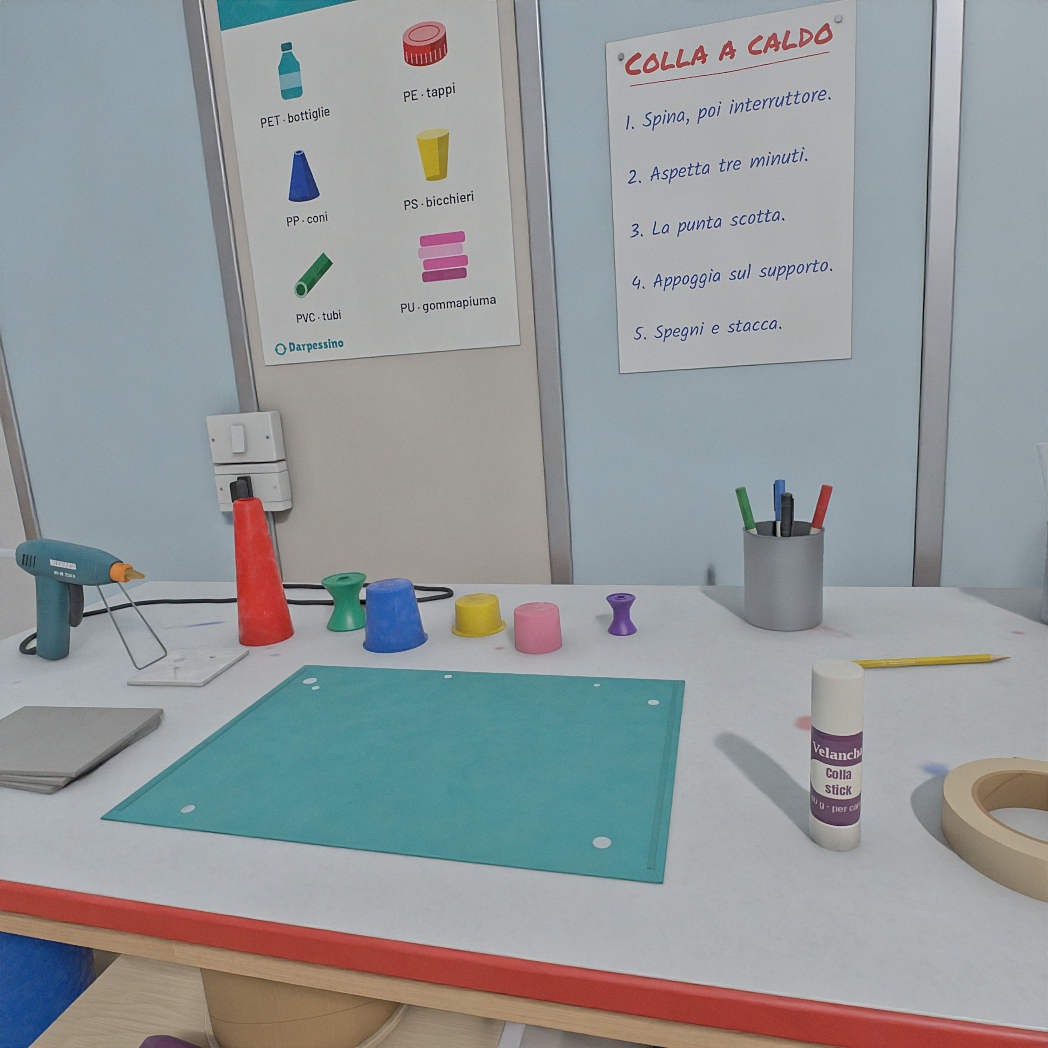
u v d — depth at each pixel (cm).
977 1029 32.2
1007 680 64.2
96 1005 100.8
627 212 98.0
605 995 36.6
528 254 102.7
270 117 107.7
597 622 86.3
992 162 86.7
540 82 96.9
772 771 53.0
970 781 45.7
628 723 61.2
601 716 62.7
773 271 95.1
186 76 109.8
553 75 96.9
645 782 52.4
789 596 78.3
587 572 110.5
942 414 93.3
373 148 104.8
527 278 103.4
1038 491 92.9
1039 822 45.2
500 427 109.1
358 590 90.1
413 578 118.1
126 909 44.1
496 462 110.4
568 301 102.7
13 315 127.1
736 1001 34.8
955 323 91.2
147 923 43.8
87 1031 96.7
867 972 35.3
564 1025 42.7
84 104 115.1
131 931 44.4
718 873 42.9
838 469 98.4
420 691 70.3
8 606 165.6
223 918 42.4
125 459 127.5
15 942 107.4
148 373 122.6
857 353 94.8
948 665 68.1
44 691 77.2
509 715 64.1
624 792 51.4
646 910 40.4
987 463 93.7
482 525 113.2
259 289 114.0
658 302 99.5
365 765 57.5
